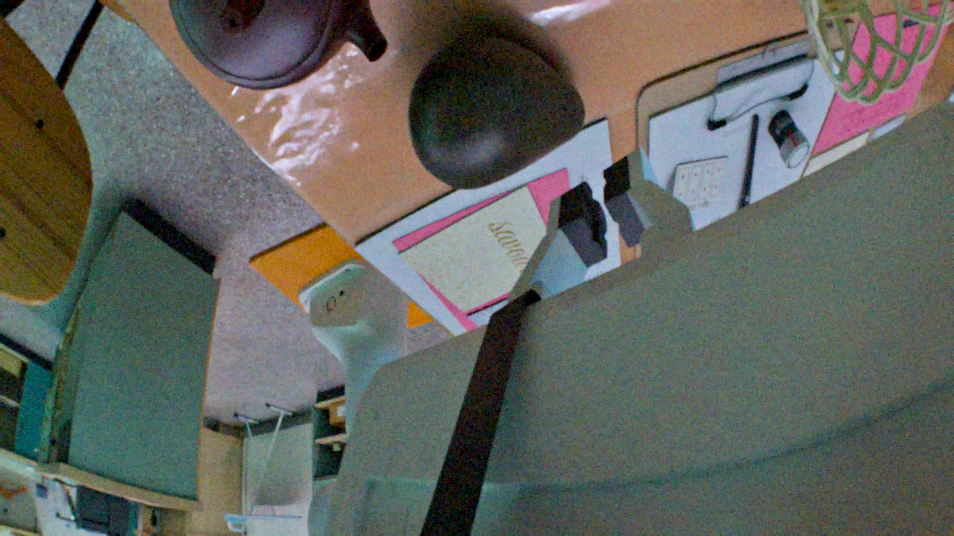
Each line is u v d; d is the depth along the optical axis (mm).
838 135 293
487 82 153
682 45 207
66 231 220
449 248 323
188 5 90
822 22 143
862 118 273
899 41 121
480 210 293
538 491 62
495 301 418
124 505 717
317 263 559
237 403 2874
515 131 167
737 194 341
